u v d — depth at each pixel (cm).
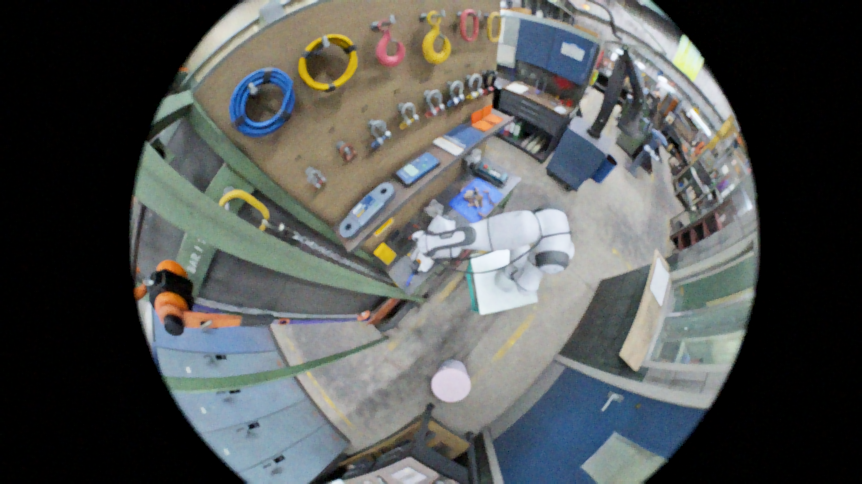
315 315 58.4
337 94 33.2
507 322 162.8
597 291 158.9
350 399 135.2
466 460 83.3
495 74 59.2
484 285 107.4
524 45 119.2
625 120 95.8
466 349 155.9
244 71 9.9
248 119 16.8
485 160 126.4
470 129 79.3
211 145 12.7
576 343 130.4
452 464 65.7
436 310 172.2
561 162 187.9
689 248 50.3
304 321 73.6
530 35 102.8
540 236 45.4
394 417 128.1
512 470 49.0
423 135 69.9
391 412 130.7
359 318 96.9
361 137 49.6
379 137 50.8
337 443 91.8
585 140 140.9
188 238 14.3
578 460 27.6
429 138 73.9
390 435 117.5
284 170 35.8
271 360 122.5
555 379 114.4
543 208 47.1
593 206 204.2
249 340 111.5
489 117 84.2
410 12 23.6
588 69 103.6
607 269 170.8
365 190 67.4
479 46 47.7
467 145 74.7
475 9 30.1
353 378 145.8
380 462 57.5
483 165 117.8
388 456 67.9
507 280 88.7
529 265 63.7
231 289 35.2
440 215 72.3
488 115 85.0
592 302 154.6
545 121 175.7
